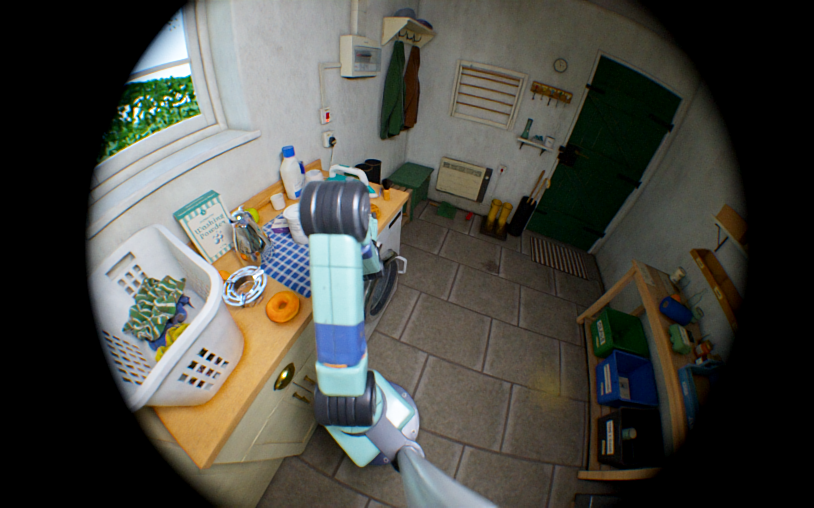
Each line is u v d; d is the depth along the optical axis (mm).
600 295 1910
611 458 699
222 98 685
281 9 574
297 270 696
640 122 1368
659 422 725
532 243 2384
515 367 1361
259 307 578
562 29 1198
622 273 1757
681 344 632
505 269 2045
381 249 1090
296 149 1028
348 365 334
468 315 1642
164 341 387
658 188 1455
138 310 356
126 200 359
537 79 1548
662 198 1388
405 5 1281
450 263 2026
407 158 2534
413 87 1711
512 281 1946
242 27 488
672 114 1163
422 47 1695
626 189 1767
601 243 2240
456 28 1495
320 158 1229
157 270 473
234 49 519
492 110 1831
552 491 763
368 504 722
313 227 299
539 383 1278
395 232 1220
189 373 288
